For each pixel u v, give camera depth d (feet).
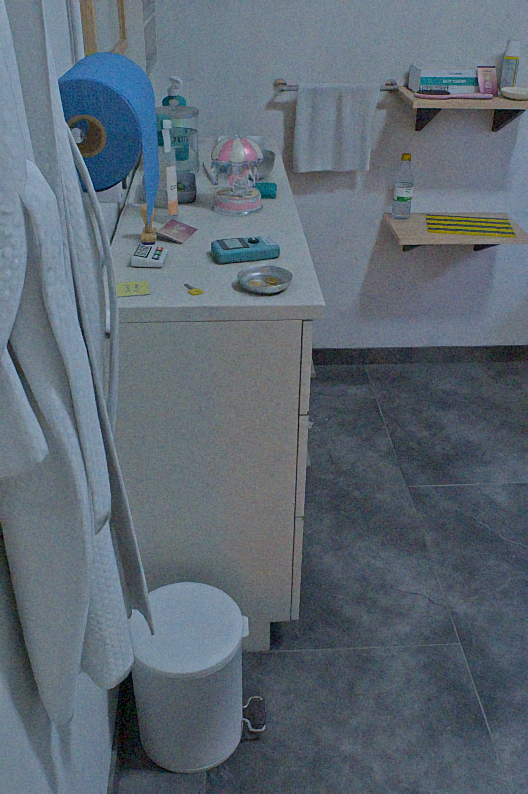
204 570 5.277
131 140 2.786
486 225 8.245
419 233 8.033
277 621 5.588
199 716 4.603
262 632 5.646
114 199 3.981
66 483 2.278
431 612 6.105
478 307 9.330
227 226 5.374
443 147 8.275
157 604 4.773
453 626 5.981
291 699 5.393
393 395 8.990
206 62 7.688
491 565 6.568
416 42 7.693
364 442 8.154
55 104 2.039
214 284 4.482
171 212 5.364
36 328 1.952
